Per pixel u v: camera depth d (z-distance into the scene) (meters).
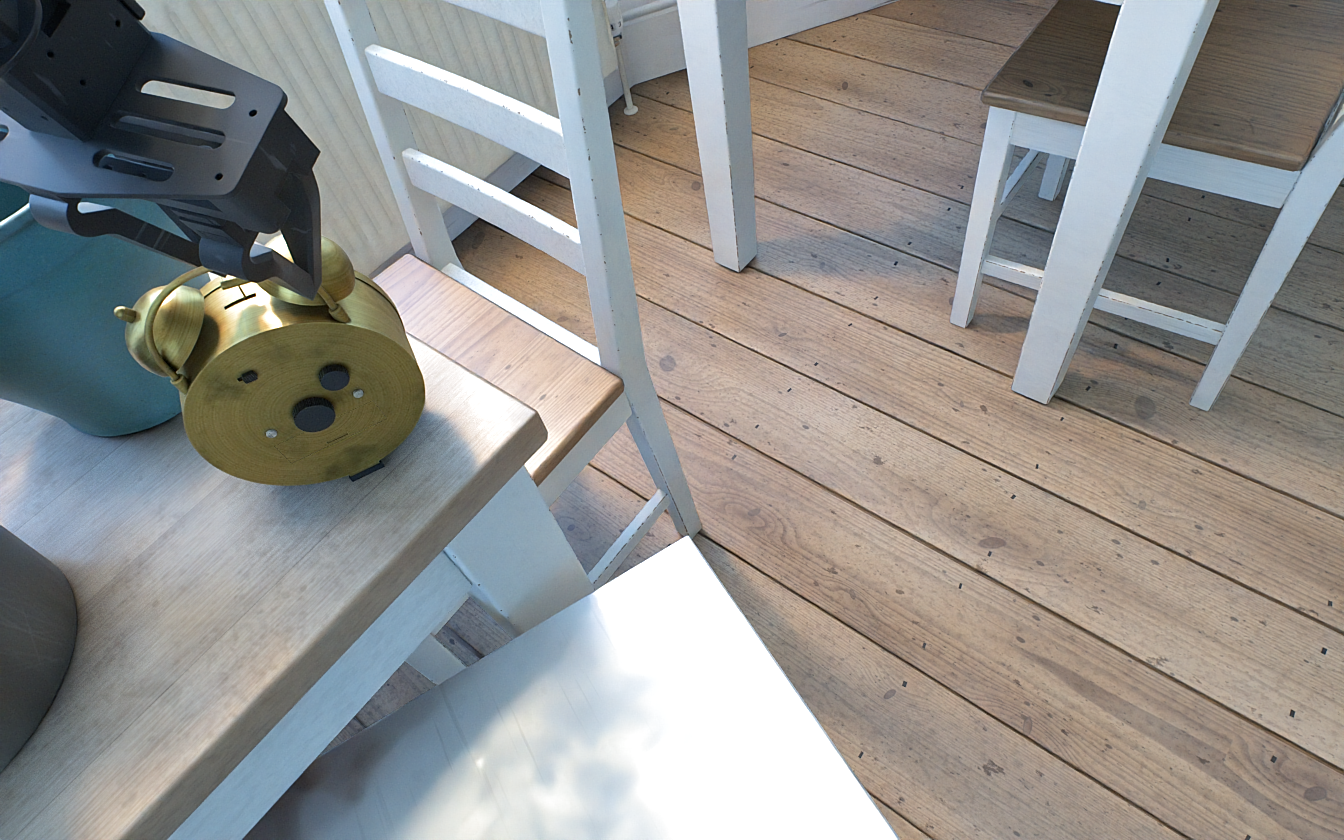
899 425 1.319
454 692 0.558
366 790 0.529
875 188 1.642
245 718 0.403
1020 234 1.513
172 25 1.073
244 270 0.296
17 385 0.442
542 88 1.626
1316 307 1.326
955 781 1.014
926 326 1.425
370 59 0.832
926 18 1.952
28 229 0.385
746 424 1.365
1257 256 1.402
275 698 0.413
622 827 0.493
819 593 1.179
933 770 1.025
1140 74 0.841
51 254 0.399
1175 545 1.140
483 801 0.514
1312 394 1.239
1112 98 0.876
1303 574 1.091
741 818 0.486
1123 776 0.990
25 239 0.387
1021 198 1.565
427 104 0.818
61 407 0.475
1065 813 0.977
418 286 1.001
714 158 1.359
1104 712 1.033
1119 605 1.105
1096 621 1.098
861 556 1.201
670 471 1.080
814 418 1.351
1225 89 0.981
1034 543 1.172
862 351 1.414
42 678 0.410
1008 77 1.056
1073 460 1.236
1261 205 1.465
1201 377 1.207
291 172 0.281
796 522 1.248
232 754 0.407
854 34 1.959
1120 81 0.858
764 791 0.493
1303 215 0.949
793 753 0.502
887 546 1.204
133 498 0.489
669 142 1.830
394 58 0.808
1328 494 1.148
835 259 1.548
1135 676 1.052
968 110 1.736
